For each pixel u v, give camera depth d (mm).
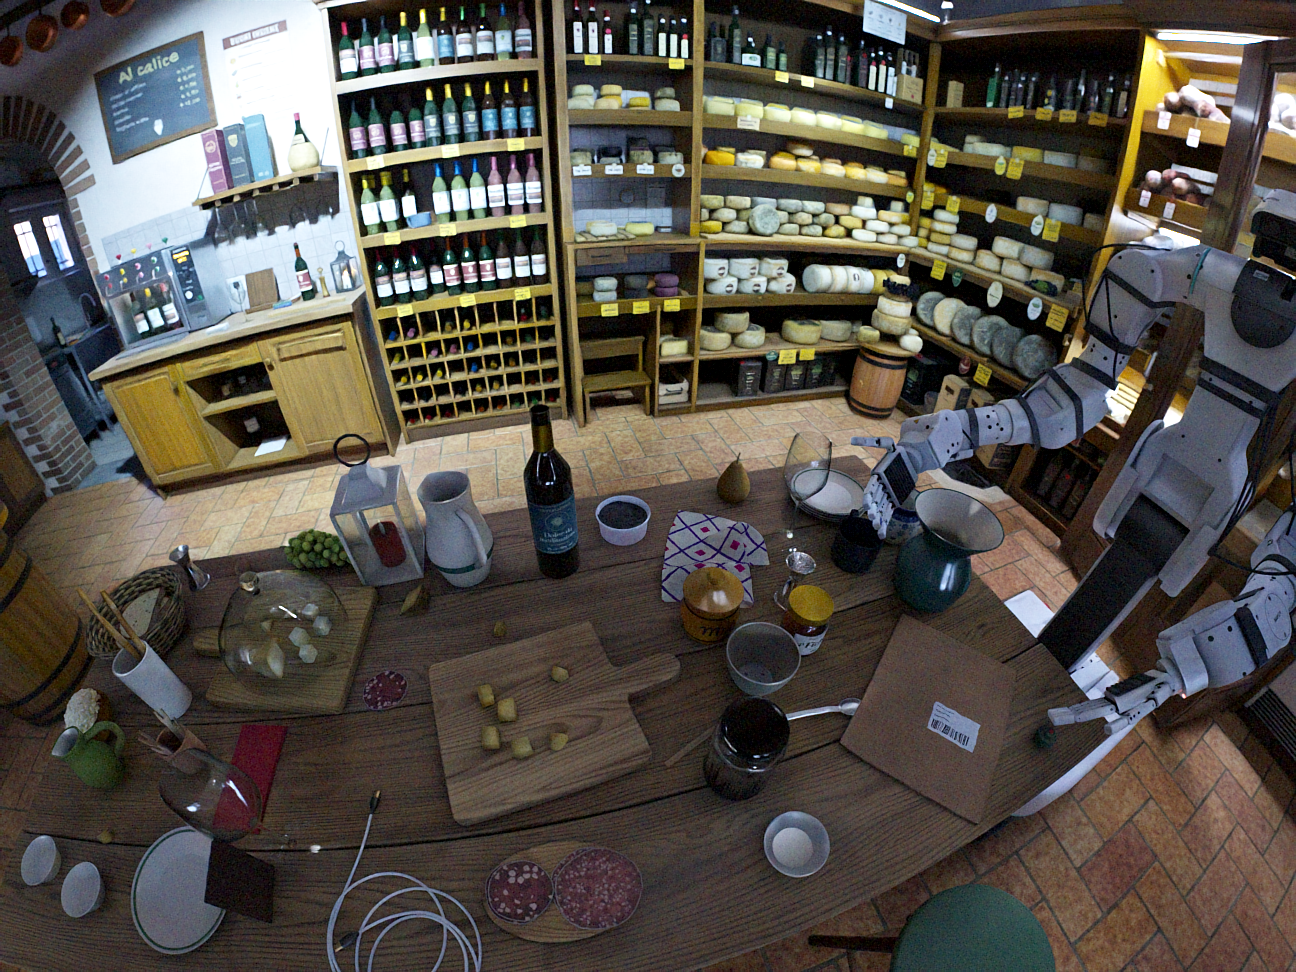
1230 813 730
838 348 2841
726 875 432
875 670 628
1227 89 780
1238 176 708
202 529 2070
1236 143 675
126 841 380
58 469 2287
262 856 414
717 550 839
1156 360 1234
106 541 1975
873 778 504
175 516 2158
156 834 400
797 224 2587
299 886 395
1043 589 1640
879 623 700
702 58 1803
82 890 307
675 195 2439
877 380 2651
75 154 1386
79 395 2745
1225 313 383
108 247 1739
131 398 1886
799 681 629
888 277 2629
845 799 488
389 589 781
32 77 1036
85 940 264
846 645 672
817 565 810
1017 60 1700
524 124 1899
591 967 358
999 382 2589
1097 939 640
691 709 605
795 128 2096
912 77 1993
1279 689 806
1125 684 430
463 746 541
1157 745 1005
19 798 837
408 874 426
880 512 740
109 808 407
